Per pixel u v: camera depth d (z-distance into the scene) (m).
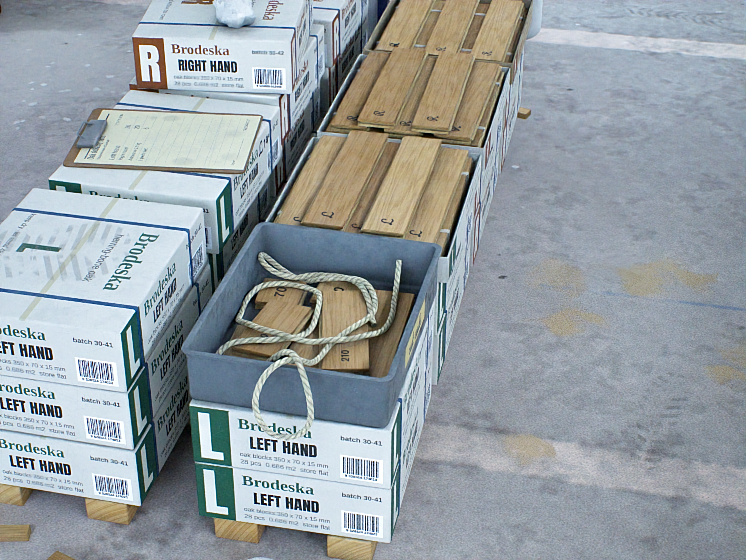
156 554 2.118
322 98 3.059
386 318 2.161
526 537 2.153
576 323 2.649
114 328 1.979
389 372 1.924
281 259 2.294
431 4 3.212
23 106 3.441
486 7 3.222
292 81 2.632
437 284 2.288
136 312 2.023
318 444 1.996
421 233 2.294
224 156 2.418
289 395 1.965
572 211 3.013
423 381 2.247
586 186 3.108
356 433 1.970
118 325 1.985
